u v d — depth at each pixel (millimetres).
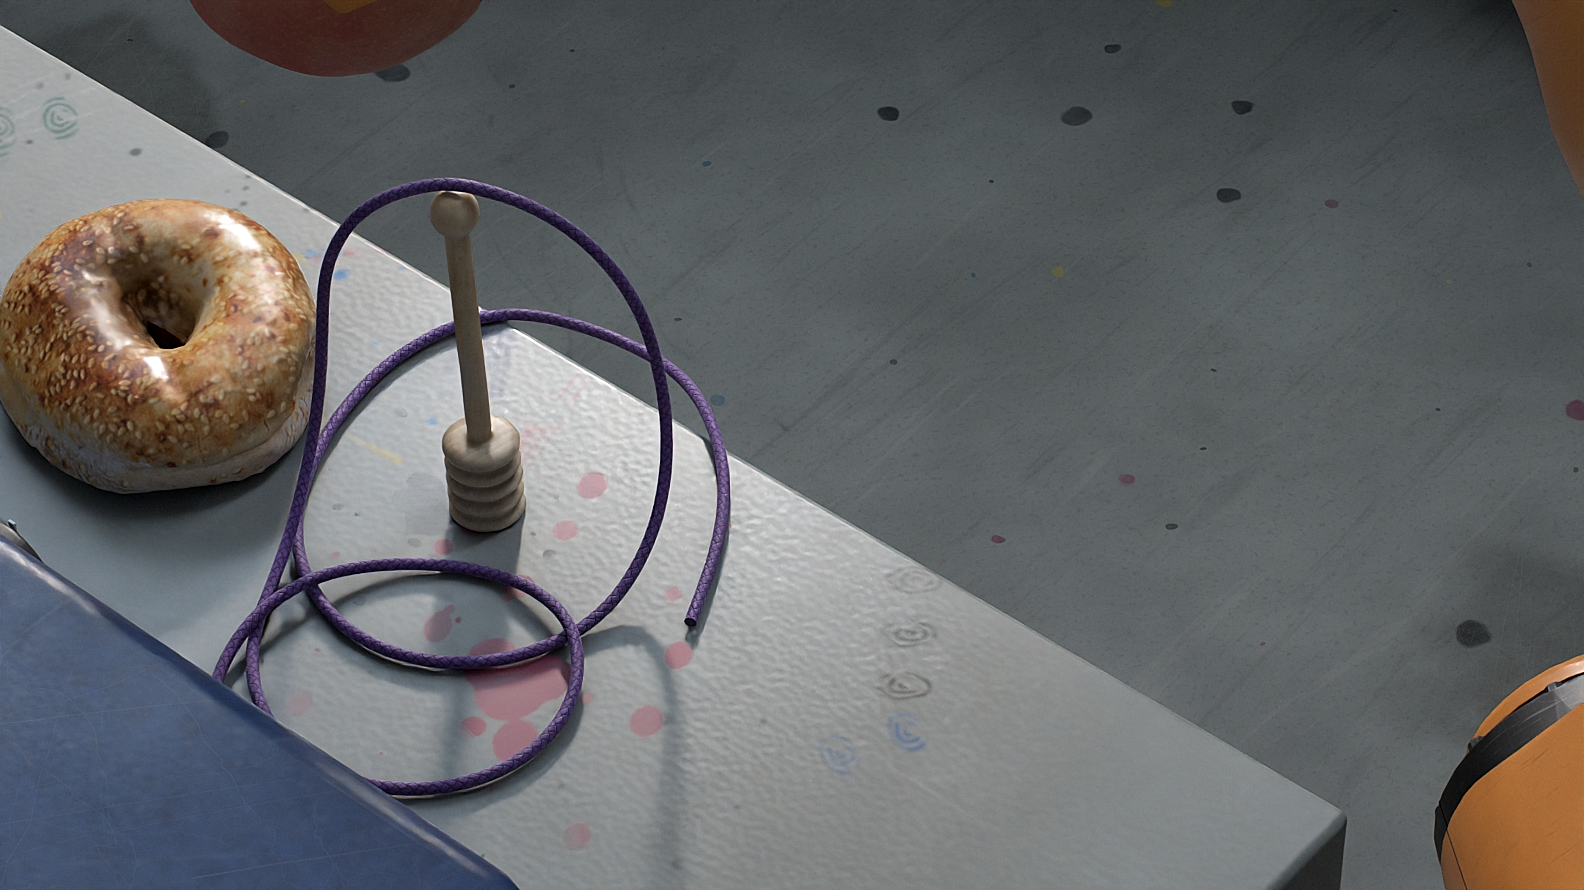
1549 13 807
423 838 903
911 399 2463
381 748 1068
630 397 1159
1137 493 2403
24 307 1149
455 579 1111
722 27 2716
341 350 1175
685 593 1105
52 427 1132
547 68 2689
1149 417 2448
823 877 1035
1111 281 2533
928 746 1065
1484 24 2701
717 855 1041
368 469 1141
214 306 1144
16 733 926
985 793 1053
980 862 1037
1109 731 1067
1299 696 2289
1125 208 2580
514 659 1086
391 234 2577
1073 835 1043
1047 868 1035
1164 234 2562
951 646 1090
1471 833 1471
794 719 1072
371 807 909
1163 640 2320
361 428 1153
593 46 2704
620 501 1130
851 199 2592
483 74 2686
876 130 2638
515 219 2585
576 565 1113
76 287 1147
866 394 2466
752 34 2710
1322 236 2558
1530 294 2517
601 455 1143
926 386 2470
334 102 2669
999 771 1058
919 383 2472
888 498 2404
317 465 1139
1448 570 2354
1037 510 2395
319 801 910
